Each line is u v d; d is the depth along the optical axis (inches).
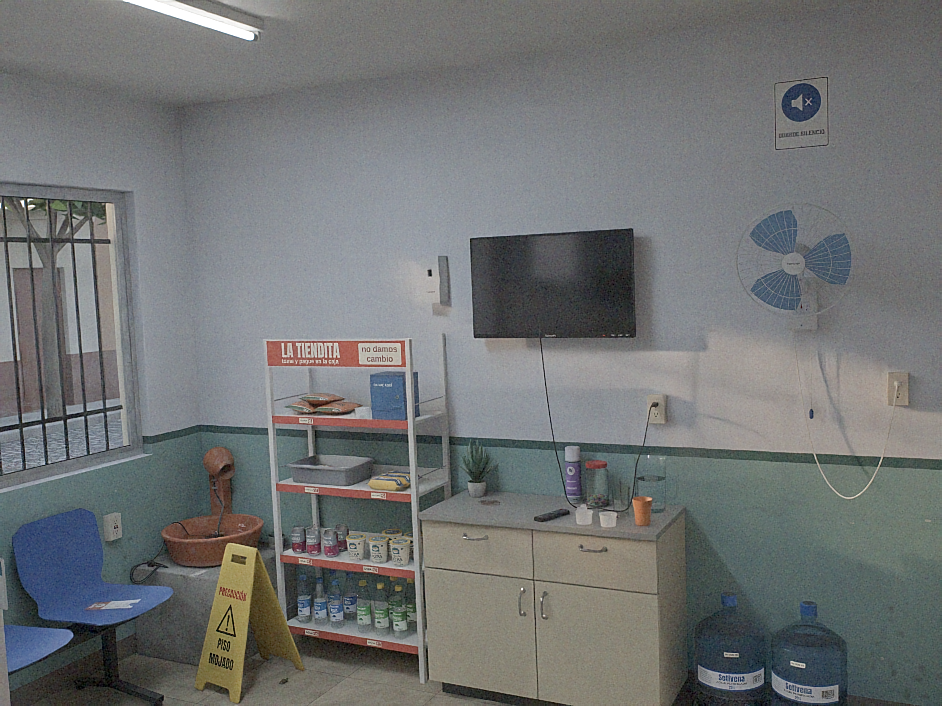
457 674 153.01
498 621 148.66
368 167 171.11
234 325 188.57
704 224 145.08
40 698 160.37
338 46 145.05
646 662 138.20
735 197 142.63
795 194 138.76
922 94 130.08
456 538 150.65
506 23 135.60
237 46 142.60
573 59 151.95
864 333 136.31
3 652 80.24
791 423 142.10
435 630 154.10
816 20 135.22
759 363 143.39
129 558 178.08
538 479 161.81
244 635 158.01
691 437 149.20
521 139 157.27
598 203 152.37
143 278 181.03
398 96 166.91
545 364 159.18
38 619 159.99
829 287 137.86
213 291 190.16
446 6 125.84
